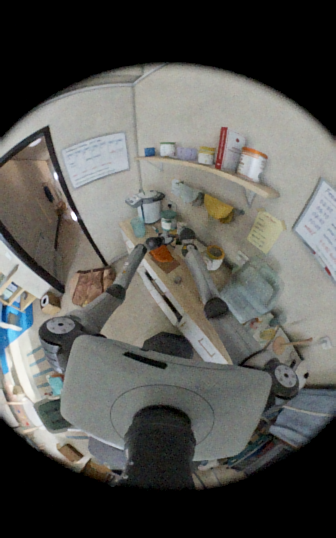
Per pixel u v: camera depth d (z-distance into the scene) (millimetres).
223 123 220
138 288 1698
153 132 526
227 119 187
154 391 98
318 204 166
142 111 354
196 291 755
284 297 526
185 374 114
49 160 1862
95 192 974
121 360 118
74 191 811
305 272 356
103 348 127
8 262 623
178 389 99
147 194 871
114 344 163
